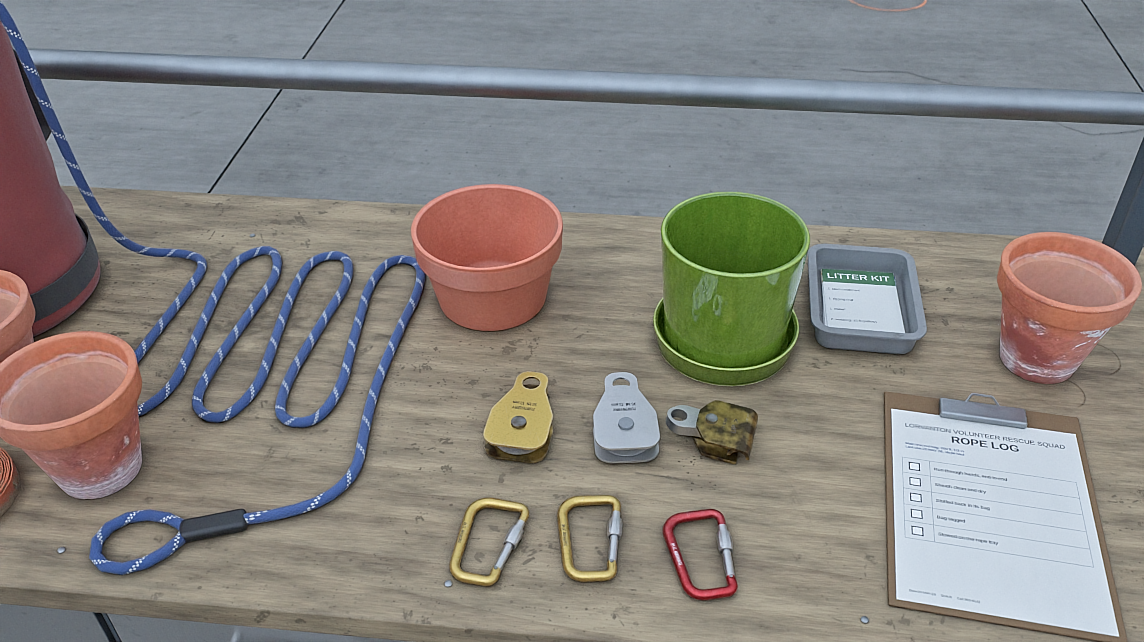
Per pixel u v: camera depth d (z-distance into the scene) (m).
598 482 1.165
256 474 1.180
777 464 1.183
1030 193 3.171
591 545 1.097
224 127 3.546
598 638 1.010
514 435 1.183
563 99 1.391
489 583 1.051
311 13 4.279
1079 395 1.264
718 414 1.204
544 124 3.537
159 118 3.601
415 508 1.139
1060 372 1.259
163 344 1.357
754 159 3.344
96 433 1.067
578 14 4.241
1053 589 1.043
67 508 1.144
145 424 1.244
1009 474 1.161
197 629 1.145
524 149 3.409
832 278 1.433
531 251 1.436
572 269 1.473
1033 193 3.171
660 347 1.318
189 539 1.099
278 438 1.223
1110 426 1.223
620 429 1.188
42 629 1.183
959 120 3.526
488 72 1.385
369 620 1.032
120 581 1.068
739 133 3.474
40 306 1.344
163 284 1.457
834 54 3.928
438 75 1.390
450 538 1.106
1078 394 1.265
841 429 1.224
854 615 1.027
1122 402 1.254
